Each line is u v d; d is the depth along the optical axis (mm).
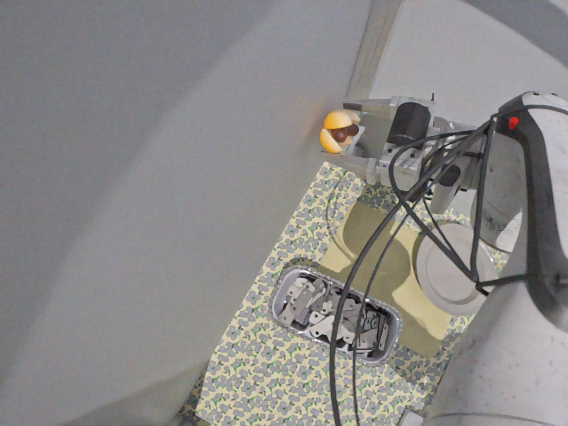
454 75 432
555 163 172
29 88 65
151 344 268
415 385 649
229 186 261
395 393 644
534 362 131
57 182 94
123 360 223
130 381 257
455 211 757
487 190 280
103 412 225
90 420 206
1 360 97
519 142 211
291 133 354
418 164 359
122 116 108
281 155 365
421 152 362
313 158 593
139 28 89
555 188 161
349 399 639
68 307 131
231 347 659
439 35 383
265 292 691
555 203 155
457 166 337
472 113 477
